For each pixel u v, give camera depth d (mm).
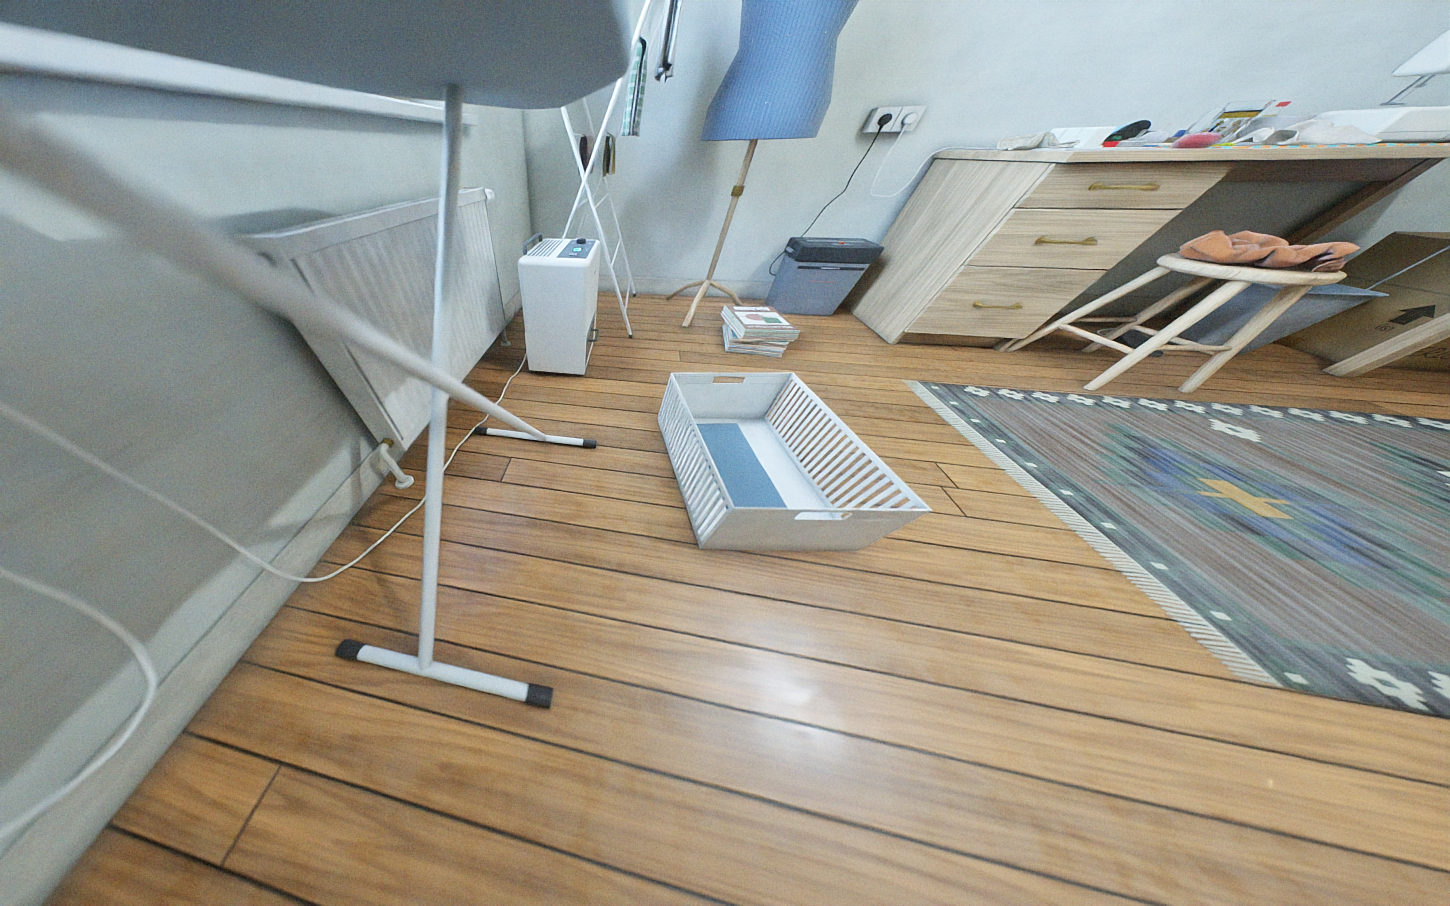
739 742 491
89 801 420
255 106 495
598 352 1442
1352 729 491
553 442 996
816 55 992
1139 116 1198
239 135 480
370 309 643
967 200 1204
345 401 739
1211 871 398
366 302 631
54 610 374
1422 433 968
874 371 1286
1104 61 1127
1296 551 700
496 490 863
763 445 972
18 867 371
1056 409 1081
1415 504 784
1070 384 1197
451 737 500
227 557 544
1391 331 1200
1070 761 471
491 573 694
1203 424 1014
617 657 575
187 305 450
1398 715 502
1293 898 383
